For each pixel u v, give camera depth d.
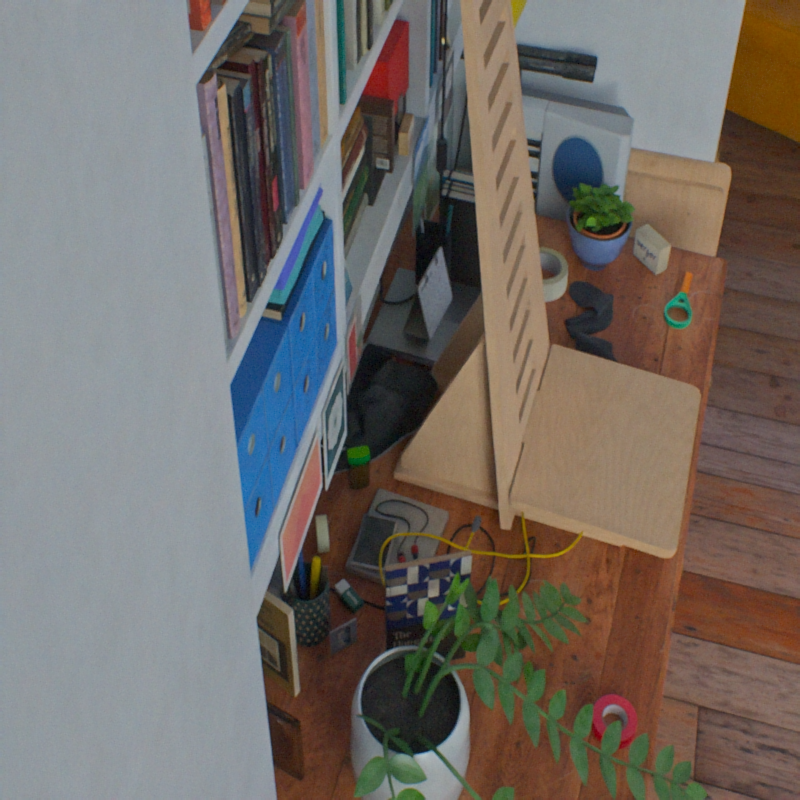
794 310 3.613
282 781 1.731
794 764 2.621
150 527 0.866
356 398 2.204
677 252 2.538
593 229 2.399
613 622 1.917
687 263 2.514
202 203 0.900
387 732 1.543
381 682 1.661
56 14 0.623
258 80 1.237
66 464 0.702
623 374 2.173
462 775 1.637
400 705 1.635
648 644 1.890
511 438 1.974
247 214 1.269
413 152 2.088
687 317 2.402
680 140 2.681
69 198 0.665
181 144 0.839
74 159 0.665
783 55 3.890
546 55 2.601
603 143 2.505
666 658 1.881
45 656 0.704
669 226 2.767
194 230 0.889
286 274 1.472
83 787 0.791
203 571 1.017
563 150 2.563
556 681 1.844
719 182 2.692
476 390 1.938
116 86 0.712
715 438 3.262
